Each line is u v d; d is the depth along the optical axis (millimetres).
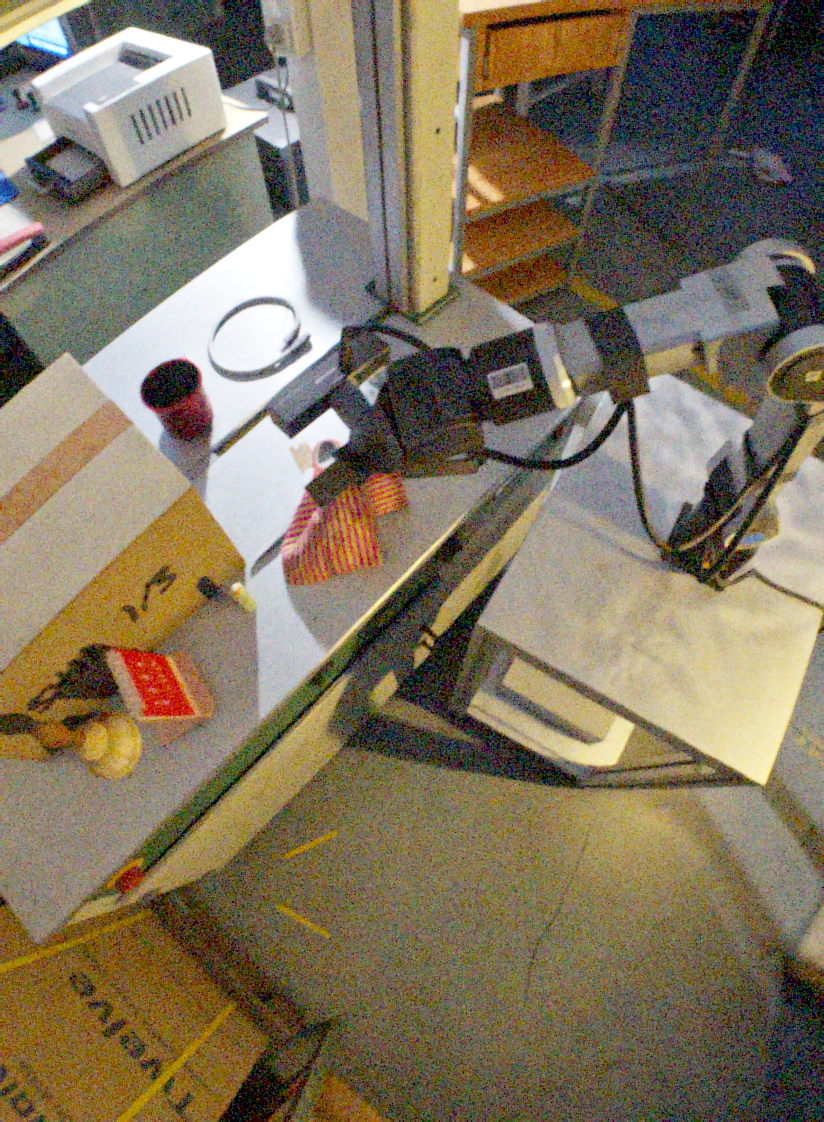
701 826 1276
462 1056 1093
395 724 1389
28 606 502
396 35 482
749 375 1771
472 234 1655
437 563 856
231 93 1379
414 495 762
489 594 1506
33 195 1061
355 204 1276
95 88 980
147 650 671
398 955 1187
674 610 668
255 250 945
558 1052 1089
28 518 536
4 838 598
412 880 1252
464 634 1469
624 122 2351
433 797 1323
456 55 534
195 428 783
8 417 585
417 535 741
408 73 523
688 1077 1043
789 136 2394
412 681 1427
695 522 635
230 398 825
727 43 2841
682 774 740
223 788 766
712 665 642
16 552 523
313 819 1306
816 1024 1063
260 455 788
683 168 2214
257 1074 1074
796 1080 1010
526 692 1167
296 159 1309
